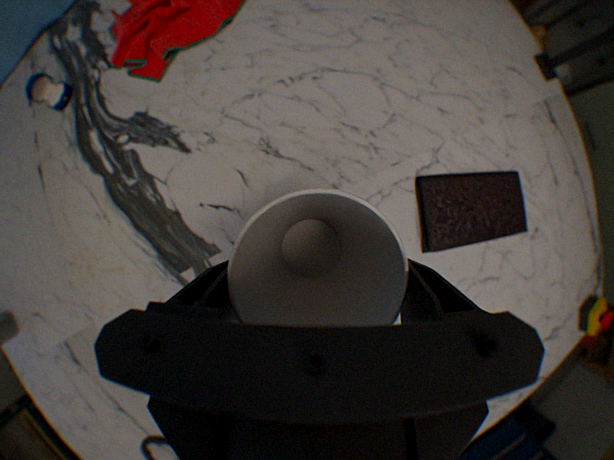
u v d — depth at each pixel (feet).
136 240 0.954
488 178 0.938
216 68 0.906
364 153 0.968
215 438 0.178
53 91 0.771
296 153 0.957
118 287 0.967
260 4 0.880
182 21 0.845
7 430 1.494
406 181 0.985
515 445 2.857
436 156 0.982
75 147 0.893
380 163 0.974
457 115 0.970
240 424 0.172
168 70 0.893
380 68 0.938
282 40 0.908
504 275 1.049
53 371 0.987
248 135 0.942
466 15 0.917
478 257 1.031
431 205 0.925
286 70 0.923
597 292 1.140
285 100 0.936
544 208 1.034
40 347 0.969
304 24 0.903
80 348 0.983
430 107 0.962
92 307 0.968
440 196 0.928
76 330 0.973
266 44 0.906
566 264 1.080
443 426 0.174
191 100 0.915
